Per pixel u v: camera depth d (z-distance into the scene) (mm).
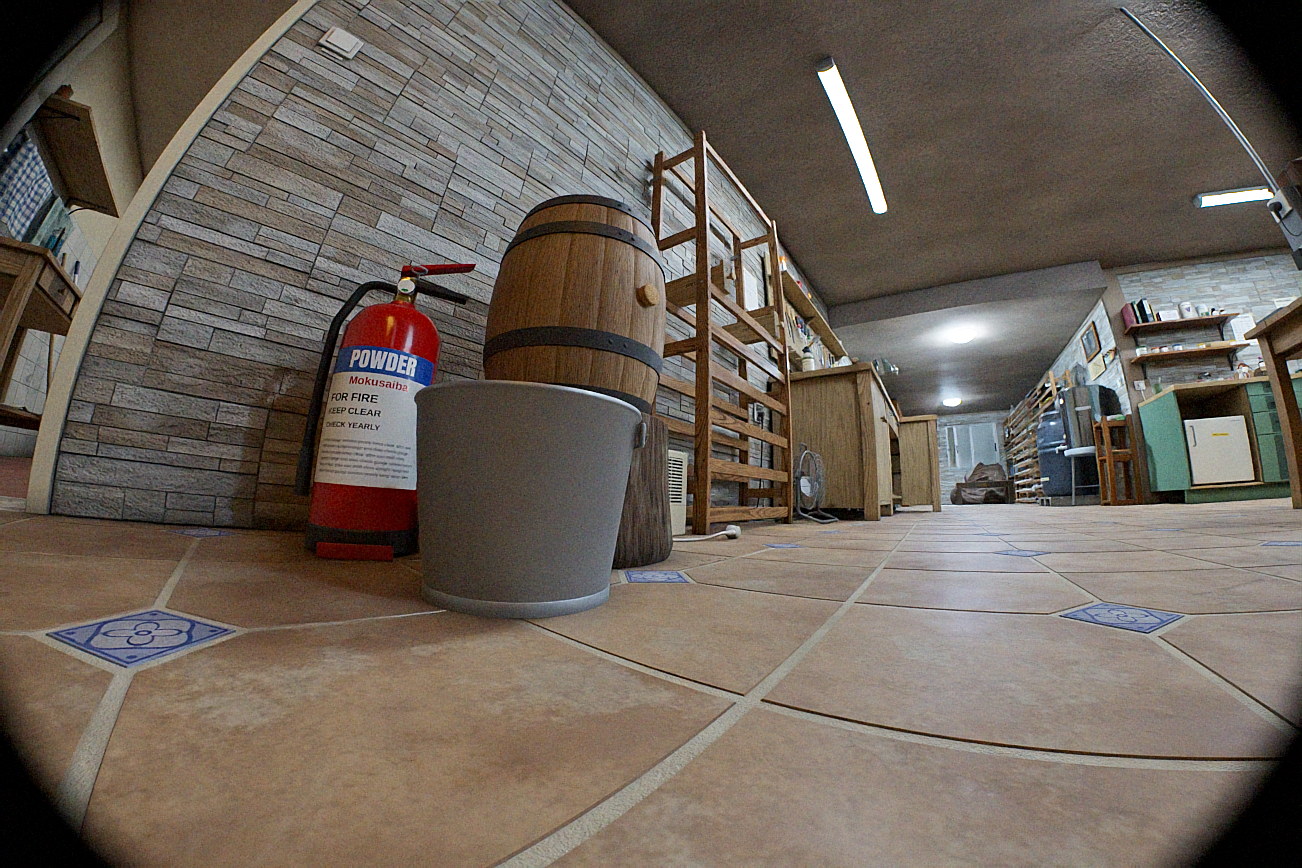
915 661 190
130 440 372
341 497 424
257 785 68
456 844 68
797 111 1705
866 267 3121
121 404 364
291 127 534
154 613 149
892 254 2884
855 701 153
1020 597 291
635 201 1416
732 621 290
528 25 1011
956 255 2749
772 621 288
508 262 634
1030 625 218
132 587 172
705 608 329
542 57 1069
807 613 307
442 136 798
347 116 613
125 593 160
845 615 295
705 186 1305
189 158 405
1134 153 1350
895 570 484
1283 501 942
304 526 567
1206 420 1582
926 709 136
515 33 971
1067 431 2843
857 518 2080
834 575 471
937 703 140
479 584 275
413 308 553
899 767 100
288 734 95
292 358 572
